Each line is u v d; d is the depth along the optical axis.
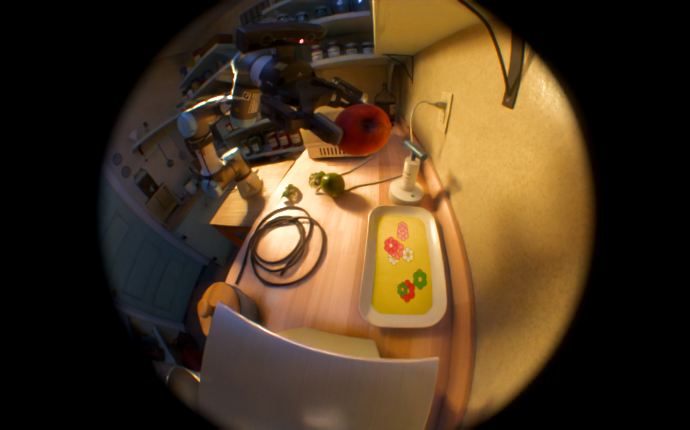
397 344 0.185
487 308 0.125
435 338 0.176
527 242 0.084
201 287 1.073
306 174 0.554
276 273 0.303
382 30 0.162
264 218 0.415
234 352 0.063
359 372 0.058
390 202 0.404
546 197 0.057
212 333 0.070
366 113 0.121
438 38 0.144
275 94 0.131
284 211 0.433
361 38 0.543
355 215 0.389
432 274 0.257
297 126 0.127
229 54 0.495
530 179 0.079
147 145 0.420
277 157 1.243
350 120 0.121
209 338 0.066
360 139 0.129
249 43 0.061
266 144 1.332
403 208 0.365
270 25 0.056
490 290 0.132
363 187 0.459
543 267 0.053
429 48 0.224
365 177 0.493
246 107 0.190
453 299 0.209
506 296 0.098
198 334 0.701
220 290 0.196
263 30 0.054
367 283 0.265
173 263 0.840
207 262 1.269
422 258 0.284
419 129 0.522
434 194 0.376
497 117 0.112
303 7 0.280
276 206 0.454
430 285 0.243
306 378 0.056
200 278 1.149
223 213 0.508
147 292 0.424
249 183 0.523
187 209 0.806
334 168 0.554
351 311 0.239
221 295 0.189
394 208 0.371
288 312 0.244
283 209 0.440
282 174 0.620
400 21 0.109
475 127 0.173
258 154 1.141
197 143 0.242
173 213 0.766
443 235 0.306
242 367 0.055
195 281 1.094
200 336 0.693
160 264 0.669
